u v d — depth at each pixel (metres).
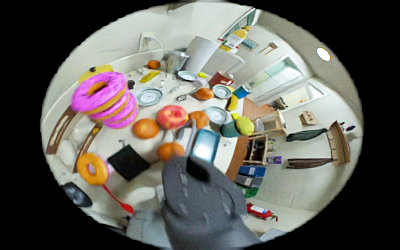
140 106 0.199
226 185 0.057
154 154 0.177
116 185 0.093
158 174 0.160
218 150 0.258
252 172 1.033
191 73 0.324
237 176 1.209
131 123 0.162
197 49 0.190
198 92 0.265
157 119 0.157
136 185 0.120
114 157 0.120
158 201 0.119
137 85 0.211
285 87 1.472
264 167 1.095
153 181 0.146
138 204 0.088
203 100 0.308
